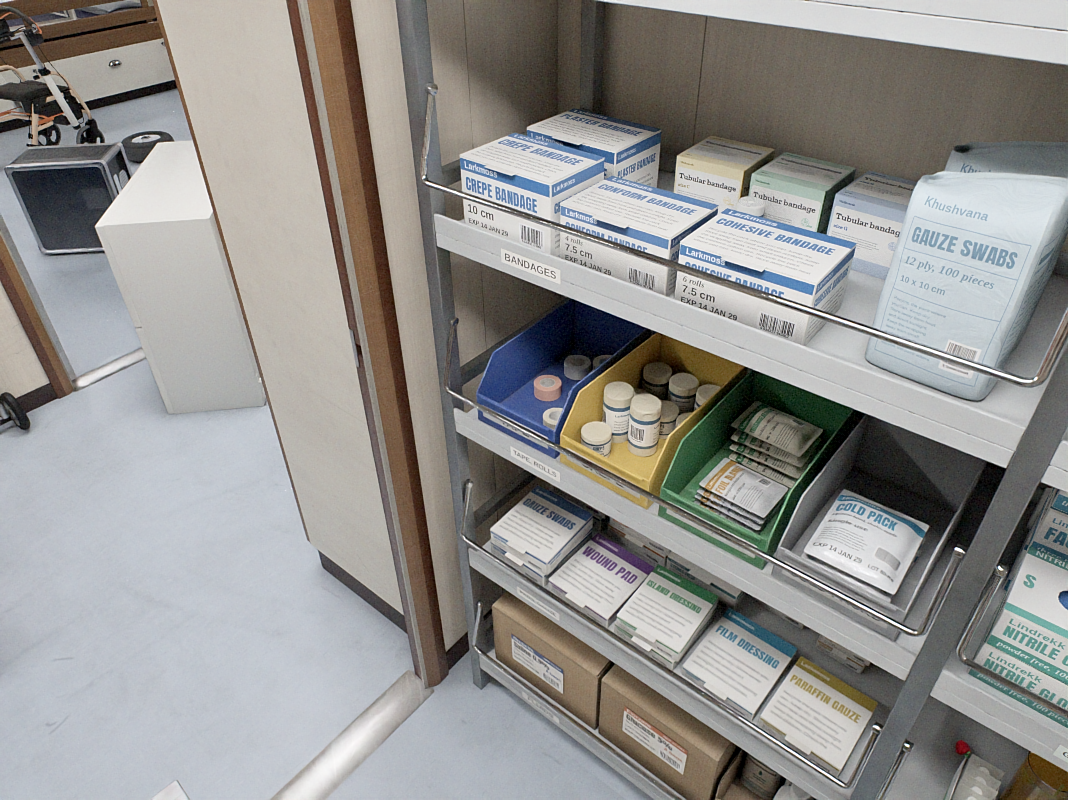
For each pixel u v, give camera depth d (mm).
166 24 1401
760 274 909
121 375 3092
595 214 1027
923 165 1120
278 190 1426
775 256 922
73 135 5451
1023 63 986
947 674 965
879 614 961
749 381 1336
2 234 2625
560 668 1696
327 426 1784
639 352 1401
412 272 1352
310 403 1784
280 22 1187
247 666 2024
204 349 2736
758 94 1226
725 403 1278
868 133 1147
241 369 2805
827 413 1288
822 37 1125
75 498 2536
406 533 1623
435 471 1632
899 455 1238
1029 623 902
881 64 1092
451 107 1277
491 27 1279
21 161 3714
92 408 2922
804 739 1291
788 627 1504
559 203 1083
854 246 943
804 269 895
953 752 1301
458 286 1463
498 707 1919
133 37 5904
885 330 859
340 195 1167
